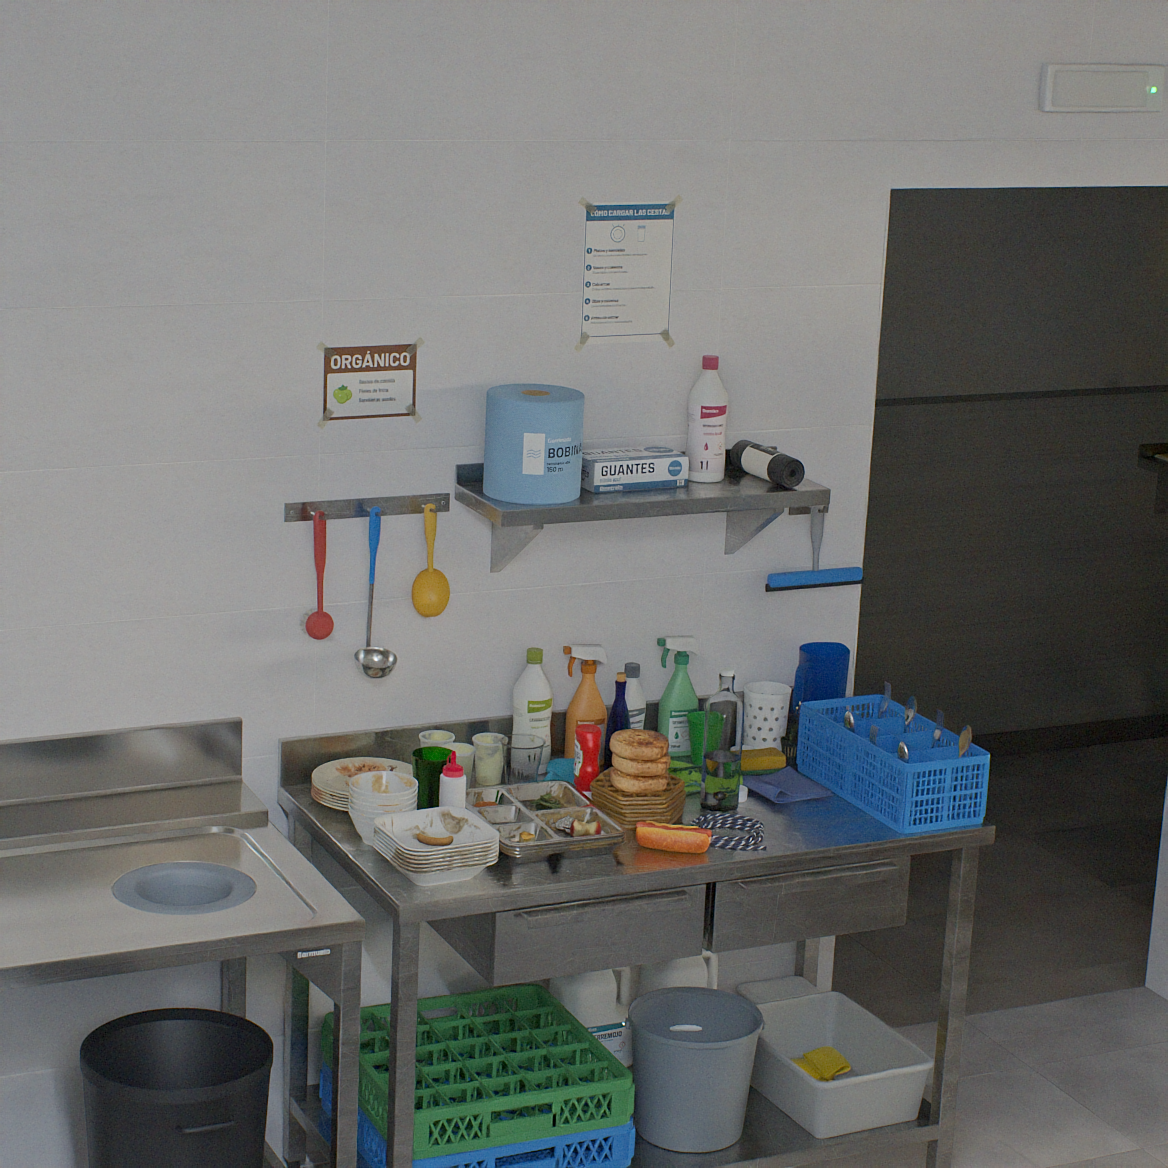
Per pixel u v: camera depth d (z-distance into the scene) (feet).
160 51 16.439
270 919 15.842
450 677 18.417
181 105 16.581
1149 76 19.555
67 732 17.299
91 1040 16.679
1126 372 27.863
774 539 19.282
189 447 17.170
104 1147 16.248
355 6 16.907
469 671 18.469
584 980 18.779
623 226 18.114
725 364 18.738
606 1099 17.417
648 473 18.087
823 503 18.394
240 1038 17.007
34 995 17.665
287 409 17.396
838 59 18.515
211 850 16.885
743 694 19.413
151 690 17.479
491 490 17.647
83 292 16.611
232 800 17.469
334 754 18.093
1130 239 27.455
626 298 18.260
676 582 19.015
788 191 18.607
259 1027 16.868
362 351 17.515
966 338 26.883
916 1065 18.309
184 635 17.482
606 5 17.654
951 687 27.908
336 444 17.608
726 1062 17.697
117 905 15.941
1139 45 19.576
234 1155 16.301
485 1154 17.103
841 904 17.509
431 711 18.419
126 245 16.654
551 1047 17.925
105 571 17.134
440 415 17.882
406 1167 16.659
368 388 17.600
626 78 17.851
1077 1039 21.499
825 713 19.167
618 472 17.977
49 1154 18.007
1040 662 28.337
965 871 18.001
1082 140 19.570
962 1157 19.418
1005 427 27.369
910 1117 18.477
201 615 17.500
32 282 16.455
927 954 23.057
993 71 19.087
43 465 16.779
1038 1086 20.624
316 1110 18.236
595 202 17.983
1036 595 28.088
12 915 15.719
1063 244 27.108
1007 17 19.024
